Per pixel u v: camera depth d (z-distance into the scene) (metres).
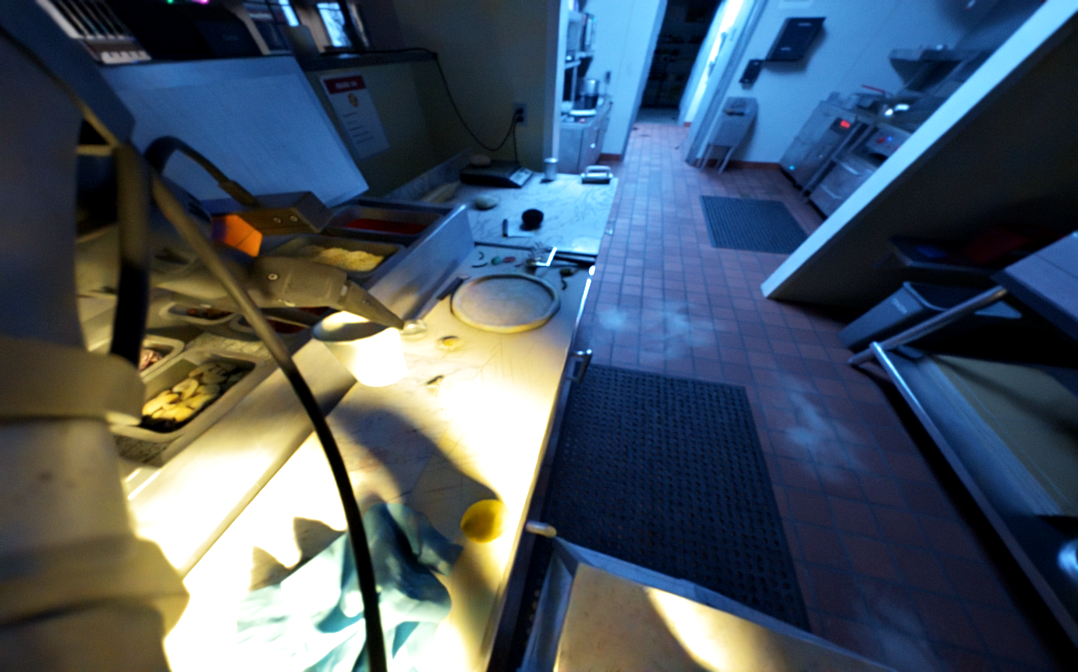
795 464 1.314
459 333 0.741
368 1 1.260
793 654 0.448
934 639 0.931
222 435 0.417
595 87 3.632
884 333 1.604
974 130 1.202
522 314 0.785
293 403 0.514
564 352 0.695
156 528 0.371
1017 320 1.886
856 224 1.603
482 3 1.193
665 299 2.146
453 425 0.564
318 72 1.034
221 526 0.449
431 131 1.664
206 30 0.677
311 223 0.218
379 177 1.414
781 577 1.032
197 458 0.394
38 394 0.052
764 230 2.908
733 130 3.648
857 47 3.126
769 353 1.776
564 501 1.204
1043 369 1.434
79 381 0.059
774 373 1.670
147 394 0.463
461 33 1.284
